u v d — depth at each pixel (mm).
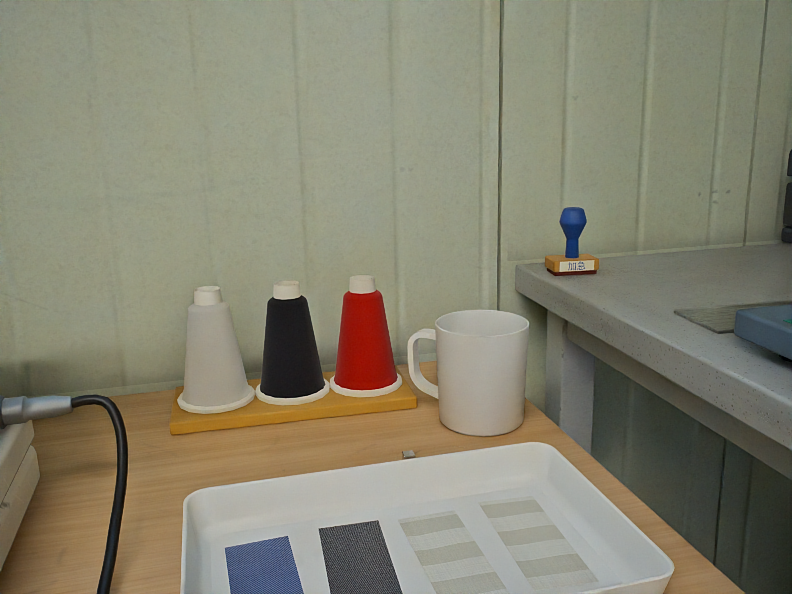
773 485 1018
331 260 789
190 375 670
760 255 835
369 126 766
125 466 499
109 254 732
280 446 626
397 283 814
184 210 740
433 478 537
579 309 684
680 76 839
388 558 460
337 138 760
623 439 938
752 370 492
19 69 675
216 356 664
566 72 805
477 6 764
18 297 720
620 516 457
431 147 787
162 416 691
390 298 816
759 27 849
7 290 717
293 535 492
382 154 776
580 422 820
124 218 727
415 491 533
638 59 822
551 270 763
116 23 685
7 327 724
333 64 742
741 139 878
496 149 805
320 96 746
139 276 744
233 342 676
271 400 681
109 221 725
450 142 791
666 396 621
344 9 732
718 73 850
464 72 777
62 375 748
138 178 722
